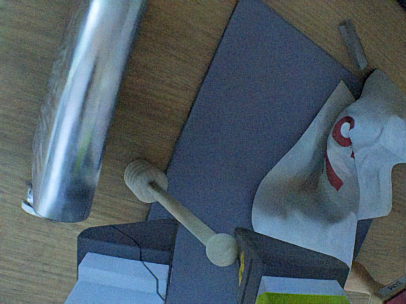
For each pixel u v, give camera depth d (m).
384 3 0.295
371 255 0.363
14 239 0.184
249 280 0.106
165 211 0.224
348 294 0.358
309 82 0.261
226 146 0.236
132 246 0.088
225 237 0.121
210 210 0.240
